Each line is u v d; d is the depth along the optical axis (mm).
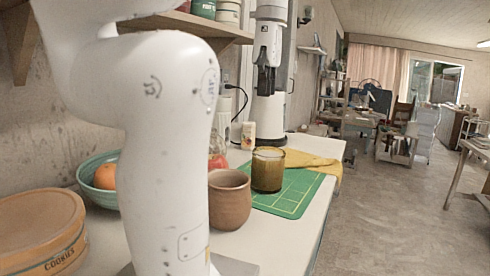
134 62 164
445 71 8138
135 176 186
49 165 470
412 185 2591
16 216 272
